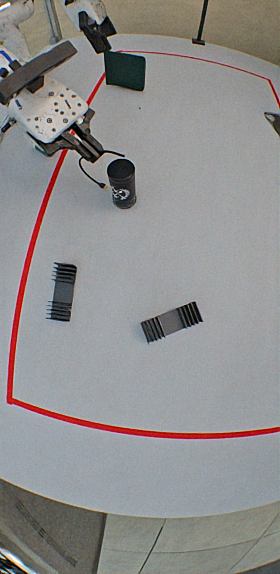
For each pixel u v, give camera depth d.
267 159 0.446
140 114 0.464
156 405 0.346
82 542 0.453
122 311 0.377
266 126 0.472
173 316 0.372
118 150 0.439
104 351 0.364
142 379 0.355
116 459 0.322
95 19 0.184
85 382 0.353
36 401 0.342
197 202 0.417
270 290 0.386
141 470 0.318
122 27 0.742
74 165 0.432
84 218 0.408
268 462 0.313
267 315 0.377
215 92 0.494
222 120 0.467
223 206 0.416
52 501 0.536
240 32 0.633
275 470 0.306
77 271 0.389
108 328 0.371
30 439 0.324
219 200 0.419
